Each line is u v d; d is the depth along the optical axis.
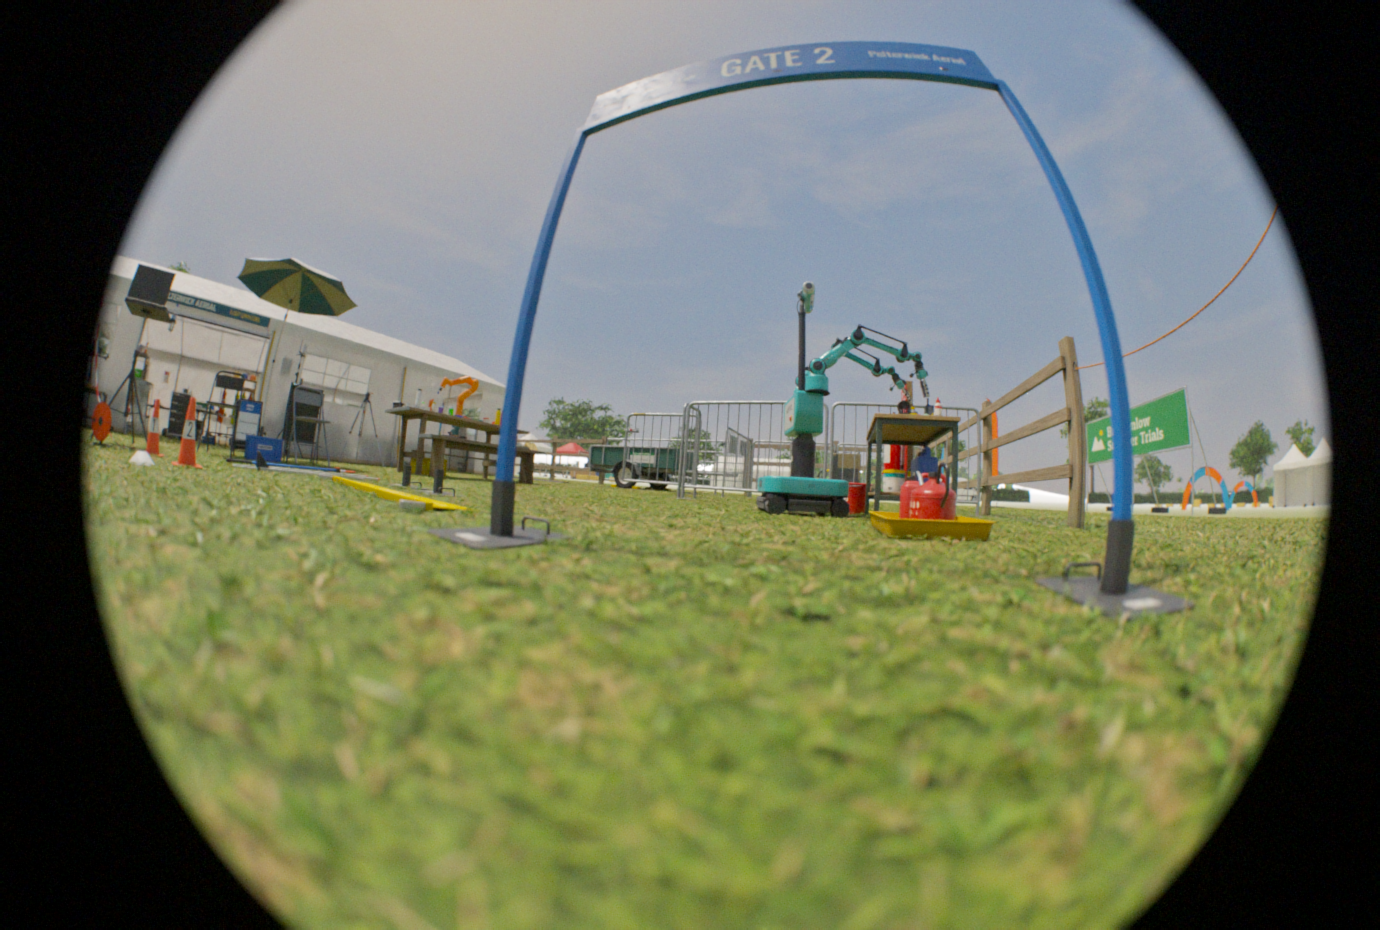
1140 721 0.093
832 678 0.268
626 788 0.138
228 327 2.270
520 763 0.139
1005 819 0.077
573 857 0.088
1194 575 0.302
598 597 0.452
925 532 1.252
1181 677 0.099
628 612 0.409
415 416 3.617
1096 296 0.388
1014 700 0.186
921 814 0.108
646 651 0.280
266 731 0.064
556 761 0.148
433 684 0.167
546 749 0.156
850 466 5.031
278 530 0.345
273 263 1.751
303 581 0.253
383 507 0.904
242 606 0.143
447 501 1.365
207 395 3.682
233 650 0.093
